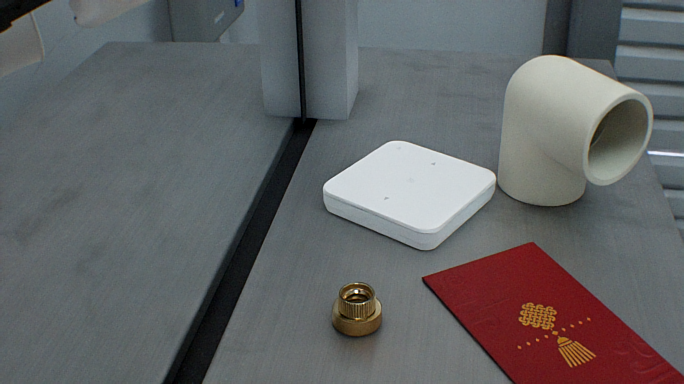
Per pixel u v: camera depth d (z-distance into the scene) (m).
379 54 0.825
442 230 0.497
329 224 0.531
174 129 0.673
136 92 0.752
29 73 0.823
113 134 0.668
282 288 0.469
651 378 0.384
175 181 0.590
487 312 0.439
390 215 0.505
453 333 0.428
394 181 0.544
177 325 0.439
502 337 0.420
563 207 0.542
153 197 0.569
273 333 0.432
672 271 0.469
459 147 0.628
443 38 1.497
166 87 0.760
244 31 1.563
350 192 0.532
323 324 0.438
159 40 1.196
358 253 0.499
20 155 0.638
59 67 0.890
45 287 0.472
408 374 0.400
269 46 0.654
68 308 0.453
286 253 0.501
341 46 0.642
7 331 0.433
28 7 0.221
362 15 1.501
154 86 0.764
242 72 0.789
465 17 1.465
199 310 0.455
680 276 0.464
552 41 1.453
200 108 0.711
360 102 0.712
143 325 0.439
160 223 0.537
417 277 0.475
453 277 0.469
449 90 0.733
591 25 1.303
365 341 0.424
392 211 0.509
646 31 1.328
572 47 1.371
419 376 0.398
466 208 0.518
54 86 0.777
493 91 0.730
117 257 0.501
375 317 0.425
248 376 0.401
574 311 0.436
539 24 1.445
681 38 1.321
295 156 0.646
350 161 0.611
